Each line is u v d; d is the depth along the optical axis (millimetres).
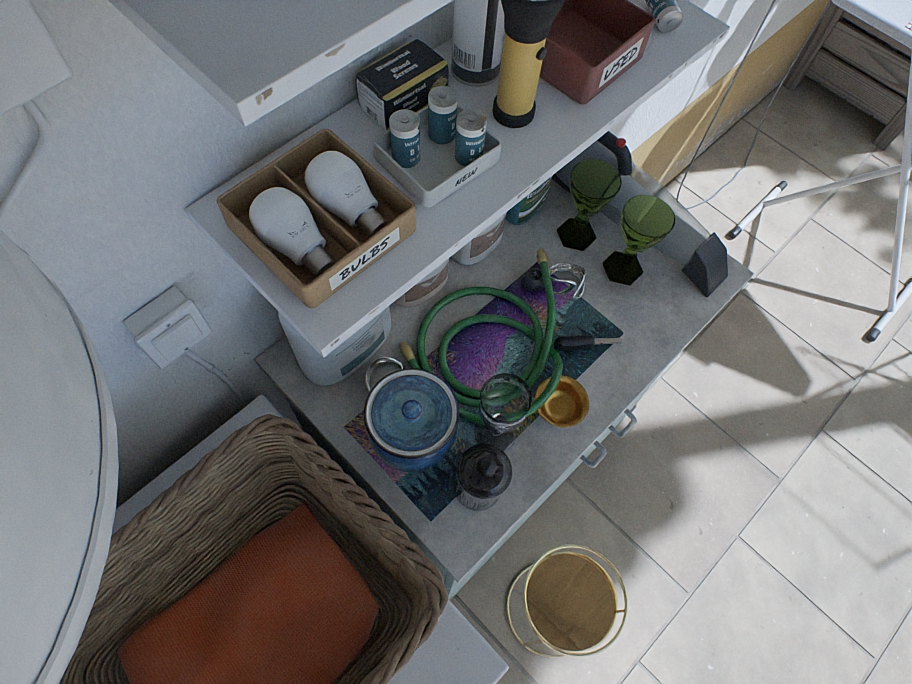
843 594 1737
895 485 1878
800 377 2024
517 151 767
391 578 910
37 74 473
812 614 1712
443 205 727
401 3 398
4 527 242
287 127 748
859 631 1697
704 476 1870
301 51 376
